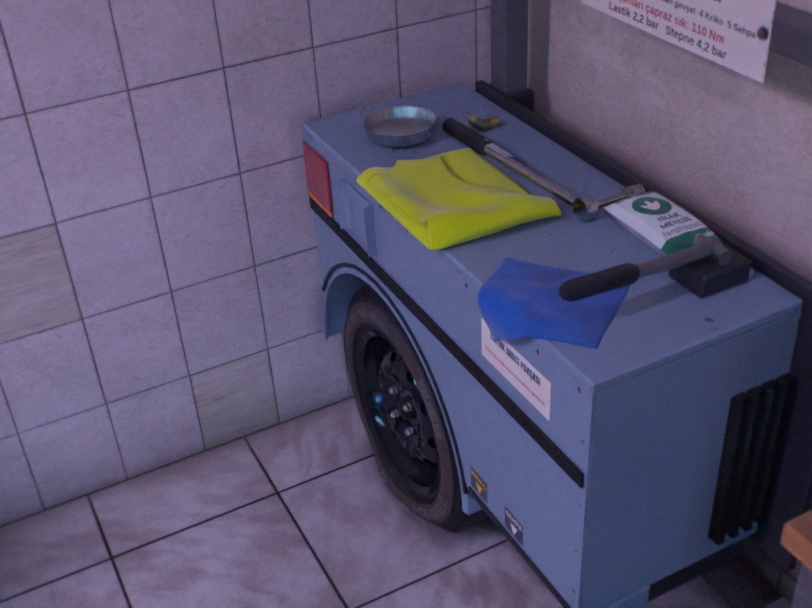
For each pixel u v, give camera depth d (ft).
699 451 5.386
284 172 7.519
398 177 6.307
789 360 5.364
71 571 7.458
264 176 7.456
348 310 7.776
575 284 4.864
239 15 6.777
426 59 7.615
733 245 5.516
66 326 7.298
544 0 7.356
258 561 7.446
